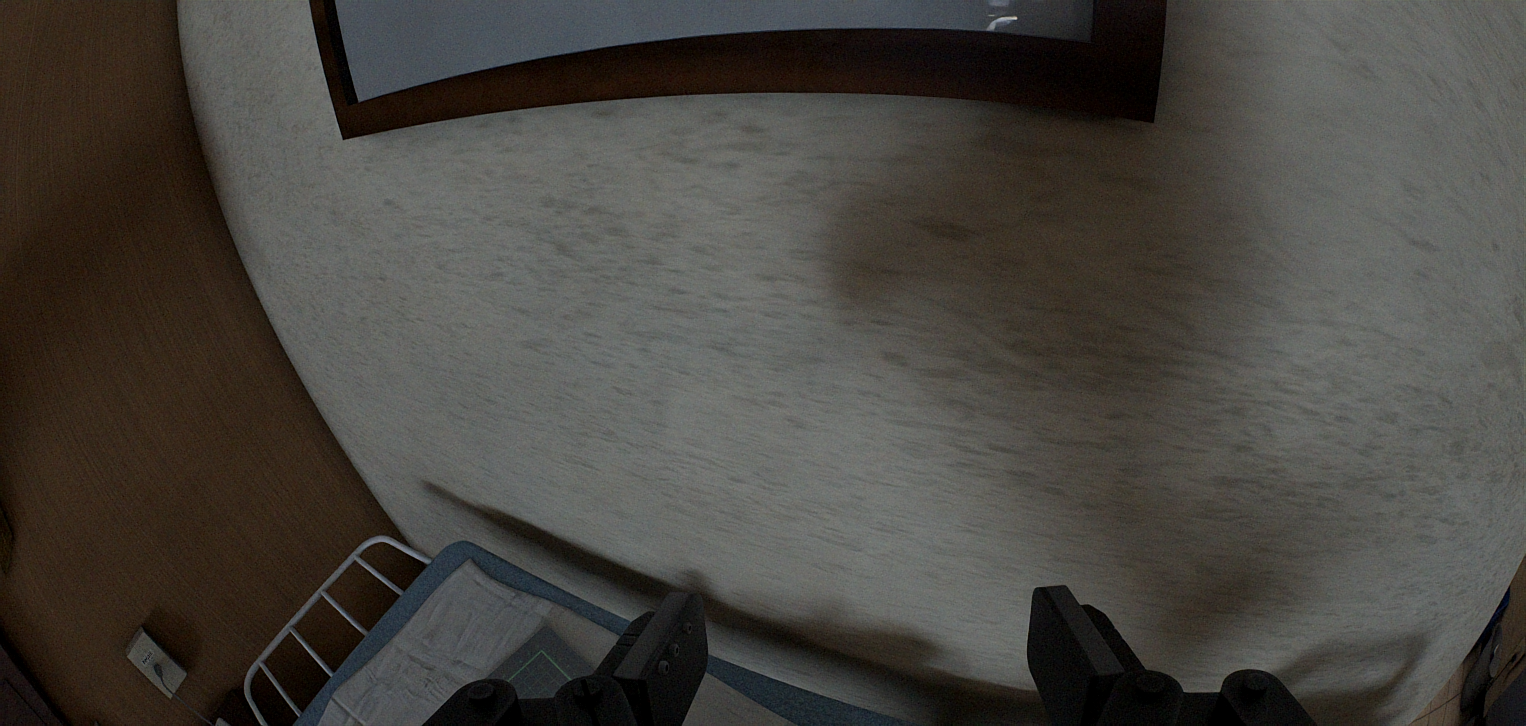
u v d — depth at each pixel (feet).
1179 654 0.949
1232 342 0.596
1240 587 0.788
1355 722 0.805
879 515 1.063
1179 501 0.759
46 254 0.827
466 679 1.330
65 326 1.023
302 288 1.700
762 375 0.976
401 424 1.907
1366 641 0.685
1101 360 0.699
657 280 0.950
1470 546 0.414
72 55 0.566
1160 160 0.530
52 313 0.924
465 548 1.725
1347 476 0.584
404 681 1.306
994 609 1.094
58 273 0.937
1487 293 0.290
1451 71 0.197
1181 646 0.933
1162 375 0.668
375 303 1.465
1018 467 0.861
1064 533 0.897
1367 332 0.479
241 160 1.443
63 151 0.787
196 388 1.789
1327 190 0.436
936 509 0.991
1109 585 0.922
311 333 1.894
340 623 2.625
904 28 0.531
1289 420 0.602
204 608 1.777
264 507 2.176
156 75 1.234
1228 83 0.445
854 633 1.373
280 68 1.069
